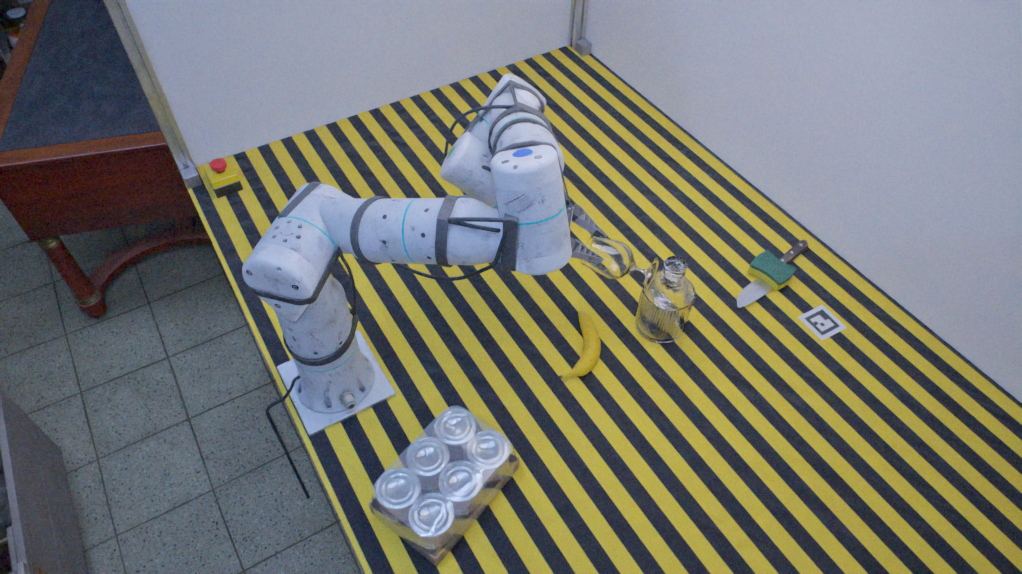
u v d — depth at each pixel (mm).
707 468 1337
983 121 1281
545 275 1648
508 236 1033
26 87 2381
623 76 2164
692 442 1372
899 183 1481
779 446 1368
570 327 1551
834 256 1696
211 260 2911
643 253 1697
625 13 2037
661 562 1222
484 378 1463
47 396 2485
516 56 2212
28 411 2446
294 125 1960
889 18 1358
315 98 1938
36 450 2051
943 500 1300
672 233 1741
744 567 1218
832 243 1704
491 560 1222
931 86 1339
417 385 1450
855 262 1666
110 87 2385
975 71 1258
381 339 1525
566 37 2268
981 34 1225
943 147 1366
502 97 1293
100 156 2196
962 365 1495
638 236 1734
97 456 2339
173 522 2197
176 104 1746
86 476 2293
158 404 2469
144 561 2119
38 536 1799
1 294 2784
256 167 1888
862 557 1231
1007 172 1279
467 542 1242
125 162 2232
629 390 1447
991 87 1245
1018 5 1158
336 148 1943
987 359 1464
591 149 1950
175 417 2436
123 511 2218
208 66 1724
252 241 1711
